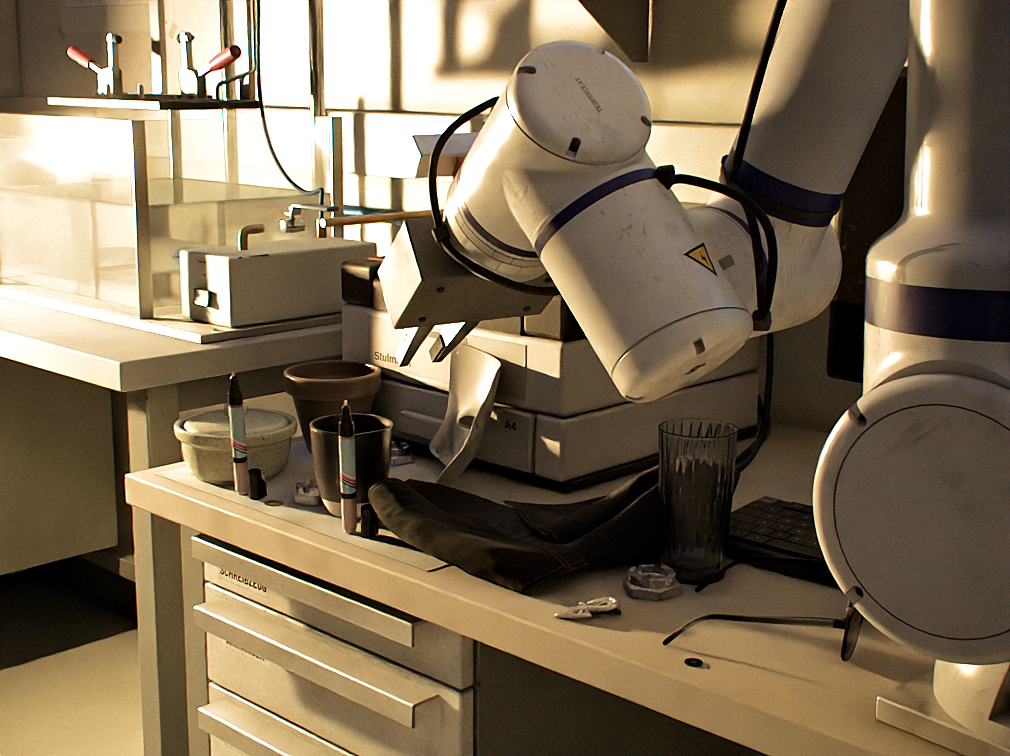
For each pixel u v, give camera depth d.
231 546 1.509
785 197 0.979
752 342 1.749
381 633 1.336
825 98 0.948
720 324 0.897
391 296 1.116
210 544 1.519
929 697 1.002
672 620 1.186
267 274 1.788
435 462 1.658
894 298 0.756
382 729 1.412
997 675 0.937
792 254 1.002
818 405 1.826
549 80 0.926
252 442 1.532
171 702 1.769
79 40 2.933
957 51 0.727
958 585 0.743
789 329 1.840
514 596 1.237
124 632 3.057
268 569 1.449
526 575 1.241
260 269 1.779
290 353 1.783
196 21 2.642
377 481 1.436
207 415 1.594
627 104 0.940
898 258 0.752
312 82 2.076
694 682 1.067
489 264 1.030
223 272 1.756
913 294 0.743
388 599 1.303
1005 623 0.730
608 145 0.919
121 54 2.832
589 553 1.281
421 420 1.649
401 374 1.682
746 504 1.420
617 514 1.301
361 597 1.367
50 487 2.839
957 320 0.727
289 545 1.399
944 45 0.733
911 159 0.768
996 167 0.723
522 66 0.929
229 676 1.592
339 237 2.038
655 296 0.899
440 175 1.108
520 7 2.081
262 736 1.517
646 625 1.175
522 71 0.930
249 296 1.773
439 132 2.165
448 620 1.249
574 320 1.500
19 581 3.355
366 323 1.713
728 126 1.831
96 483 2.913
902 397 0.746
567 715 1.438
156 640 1.741
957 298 0.725
